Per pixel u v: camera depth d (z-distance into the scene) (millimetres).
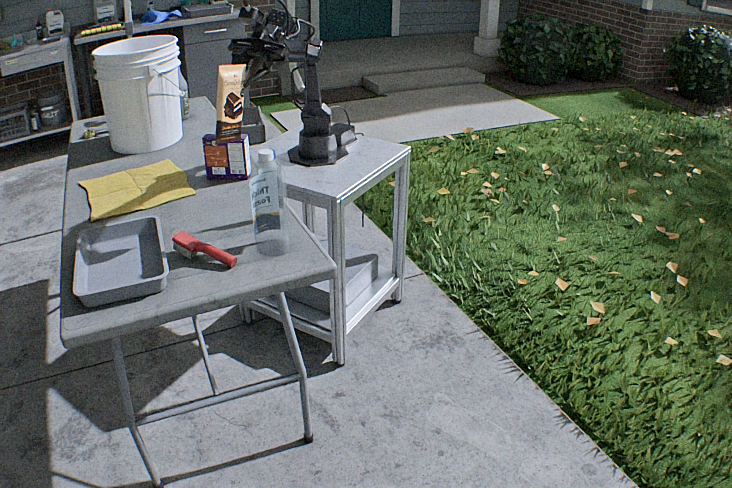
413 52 5769
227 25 3885
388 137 3960
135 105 1678
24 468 1480
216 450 1644
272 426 1743
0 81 3644
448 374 1970
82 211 1418
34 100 3878
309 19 5994
